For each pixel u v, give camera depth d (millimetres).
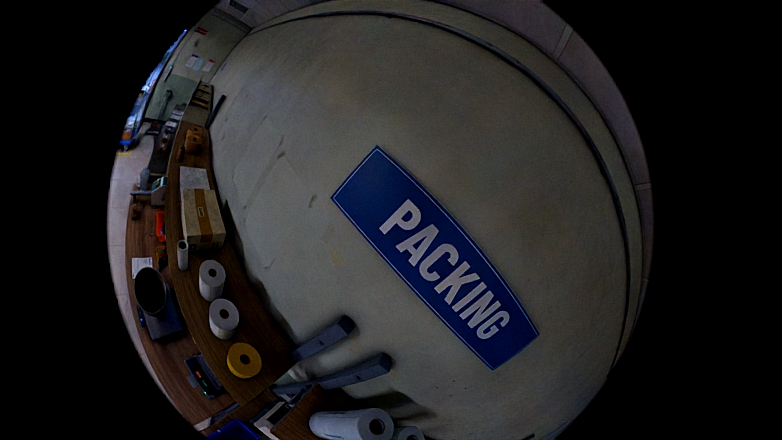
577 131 181
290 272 431
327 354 414
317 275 402
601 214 170
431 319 325
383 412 235
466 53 262
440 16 256
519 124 250
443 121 303
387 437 166
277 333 431
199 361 258
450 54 277
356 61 353
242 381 207
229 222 543
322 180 387
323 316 405
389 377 359
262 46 579
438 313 313
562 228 230
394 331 350
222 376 169
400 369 349
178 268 246
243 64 654
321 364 427
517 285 269
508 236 276
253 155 479
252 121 495
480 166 288
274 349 375
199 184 466
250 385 216
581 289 198
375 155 339
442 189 312
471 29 236
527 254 263
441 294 311
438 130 307
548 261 244
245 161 497
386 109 336
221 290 328
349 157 365
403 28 302
